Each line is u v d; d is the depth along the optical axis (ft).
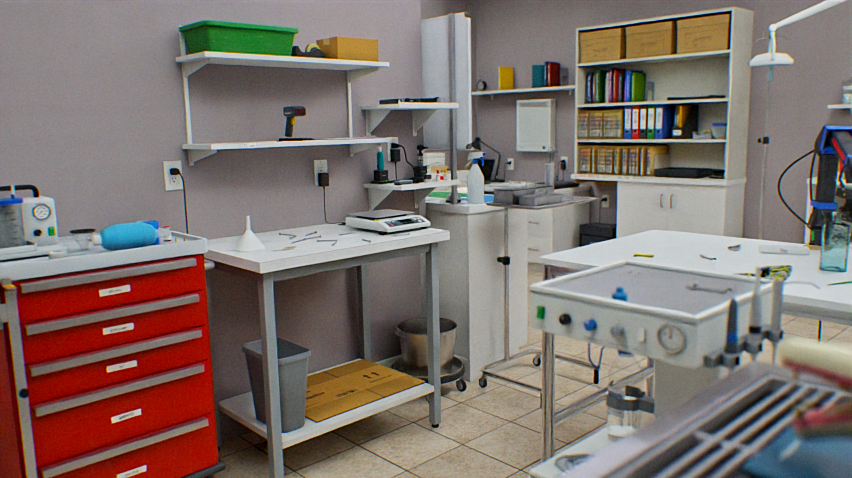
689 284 5.289
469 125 11.178
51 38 7.745
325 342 10.764
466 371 11.803
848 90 15.390
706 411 3.174
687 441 2.998
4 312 6.125
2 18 7.406
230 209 9.443
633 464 2.719
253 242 8.322
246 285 9.724
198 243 7.424
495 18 22.458
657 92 18.650
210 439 7.769
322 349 10.737
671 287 5.206
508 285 11.819
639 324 4.568
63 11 7.802
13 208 6.960
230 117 9.311
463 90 11.169
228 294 9.547
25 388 6.302
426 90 11.793
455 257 11.709
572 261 7.964
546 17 21.011
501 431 9.865
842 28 15.329
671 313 4.391
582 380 11.746
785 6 16.120
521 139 21.944
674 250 8.502
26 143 7.678
